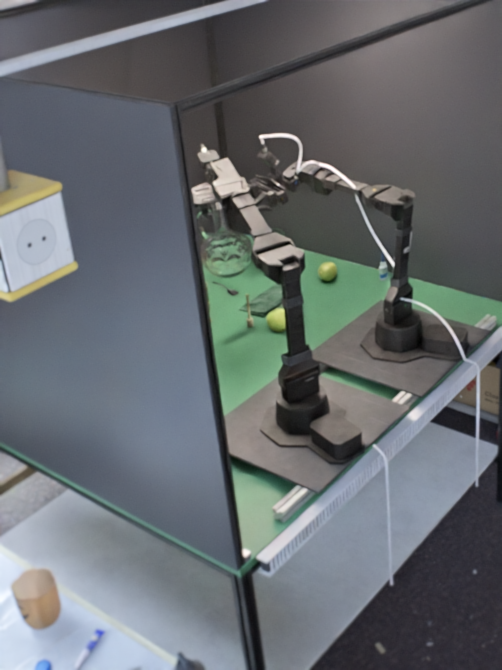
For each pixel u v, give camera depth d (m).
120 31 1.932
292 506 1.987
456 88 2.614
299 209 3.172
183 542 1.930
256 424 2.246
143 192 1.543
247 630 1.953
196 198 2.307
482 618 2.665
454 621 2.661
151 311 1.665
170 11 2.929
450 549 2.933
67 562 2.645
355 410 2.278
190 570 2.596
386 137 2.830
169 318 1.640
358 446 2.112
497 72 2.516
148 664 1.700
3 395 2.168
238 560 1.841
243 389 2.455
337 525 2.737
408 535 2.682
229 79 3.126
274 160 2.459
